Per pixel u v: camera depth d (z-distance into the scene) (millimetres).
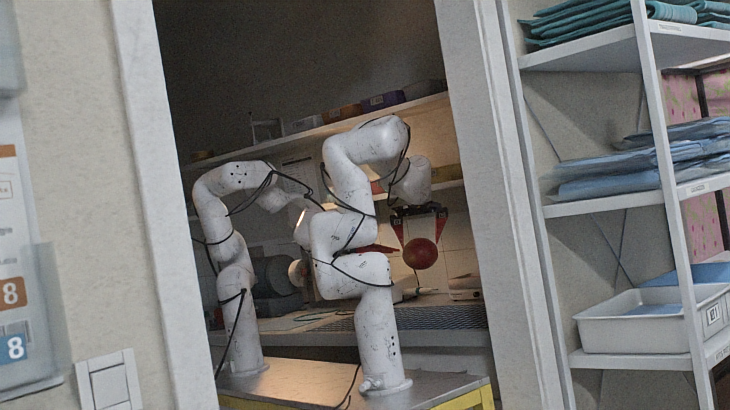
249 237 3554
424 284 2864
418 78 2789
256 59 3386
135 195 1042
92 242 990
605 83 2112
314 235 1760
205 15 3598
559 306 1792
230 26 3483
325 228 1757
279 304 2971
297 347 2912
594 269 1934
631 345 1657
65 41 998
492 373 1993
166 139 1072
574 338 1822
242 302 2203
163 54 3864
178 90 3810
